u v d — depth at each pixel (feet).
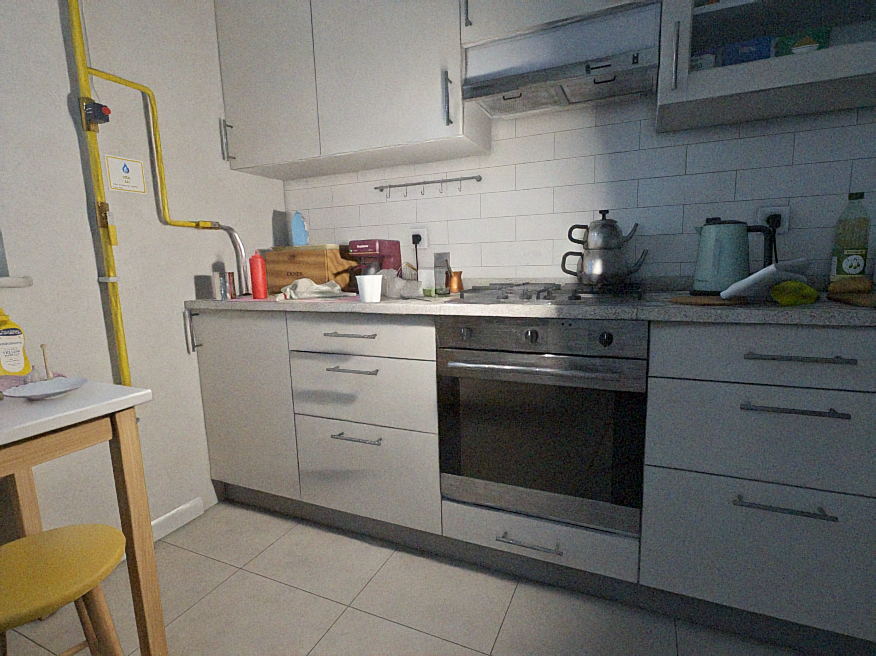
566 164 5.596
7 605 2.572
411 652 3.928
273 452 5.788
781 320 3.282
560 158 5.614
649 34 4.225
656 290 5.387
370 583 4.786
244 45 6.031
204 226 5.830
